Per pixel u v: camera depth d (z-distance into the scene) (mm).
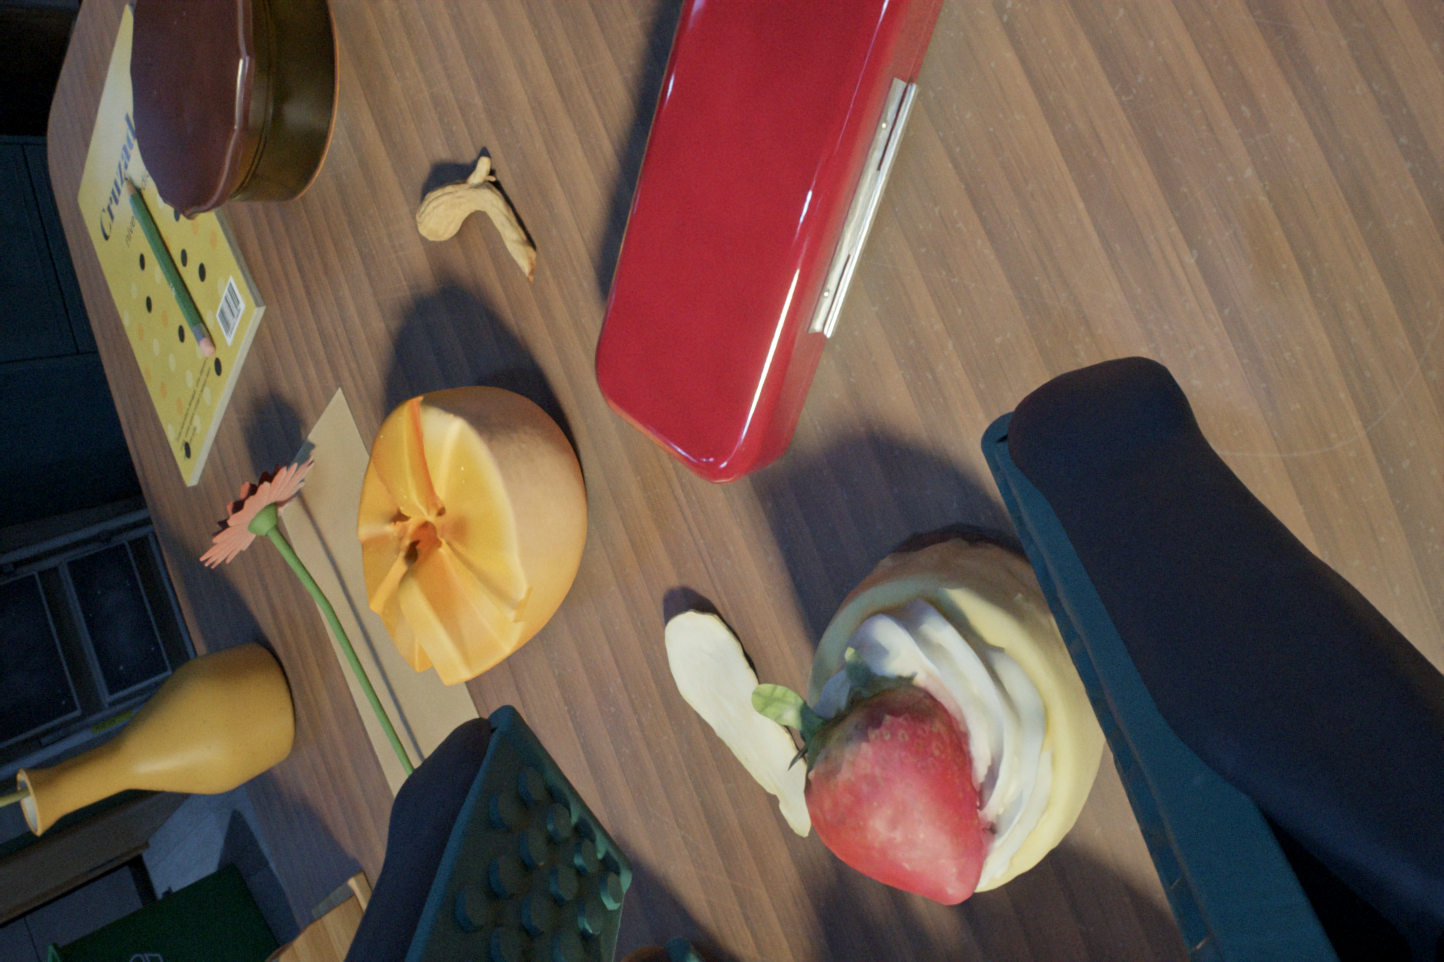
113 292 527
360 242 381
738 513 289
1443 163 170
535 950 69
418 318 366
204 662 451
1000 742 197
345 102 374
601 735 341
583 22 295
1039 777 201
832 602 273
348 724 446
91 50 519
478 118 329
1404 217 176
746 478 285
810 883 294
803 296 231
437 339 361
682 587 307
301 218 405
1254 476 202
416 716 408
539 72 309
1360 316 184
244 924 2201
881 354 252
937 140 234
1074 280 220
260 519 401
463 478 290
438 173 346
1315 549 196
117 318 542
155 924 2067
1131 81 205
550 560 296
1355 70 177
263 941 2202
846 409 261
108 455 1847
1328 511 194
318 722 463
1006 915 255
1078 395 57
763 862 304
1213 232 200
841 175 219
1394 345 181
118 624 1863
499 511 283
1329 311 188
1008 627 206
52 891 2427
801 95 218
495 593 291
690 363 249
